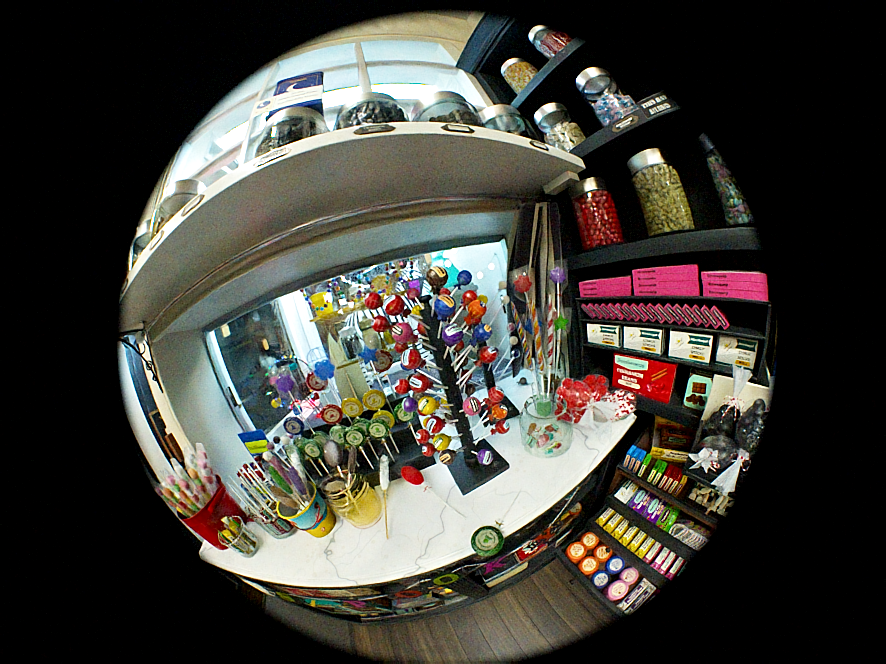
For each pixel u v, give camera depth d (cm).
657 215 21.2
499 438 49.3
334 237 33.3
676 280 22.1
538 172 32.3
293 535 23.8
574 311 52.8
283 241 29.5
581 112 29.7
